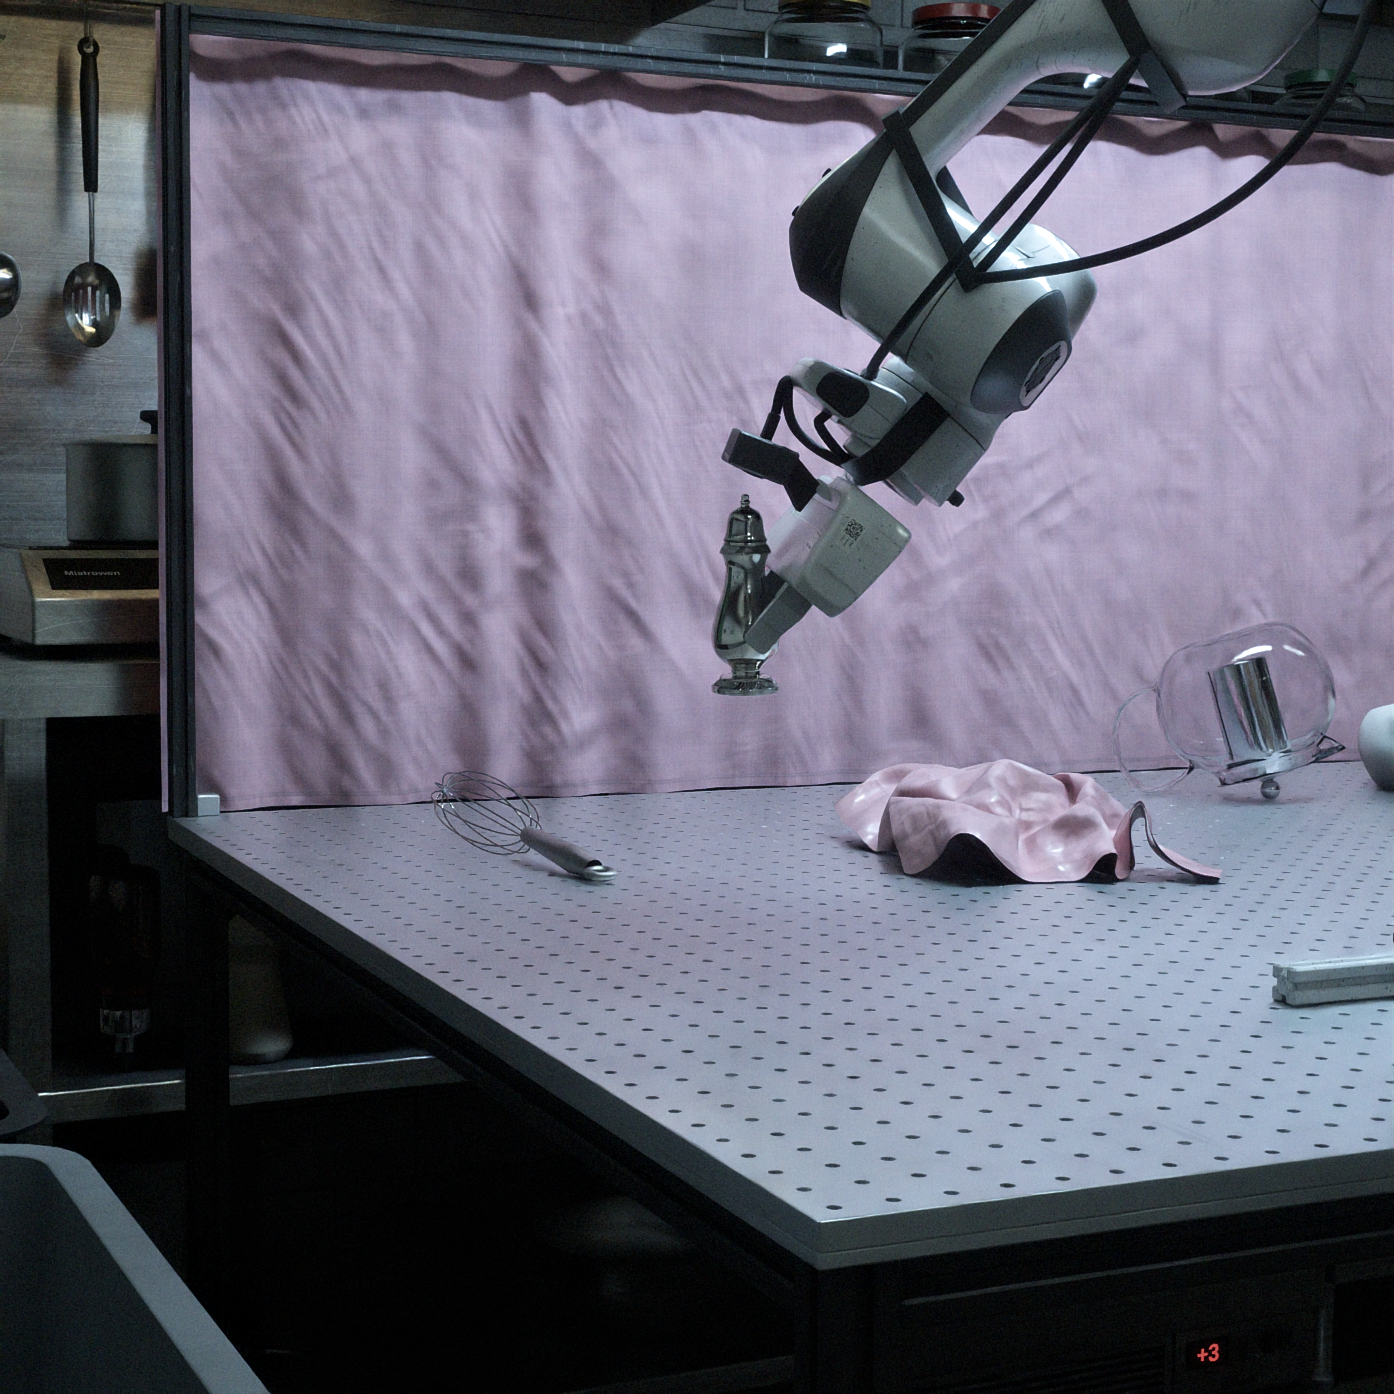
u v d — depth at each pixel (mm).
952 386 1427
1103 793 1755
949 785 1754
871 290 1422
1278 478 2429
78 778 2191
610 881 1649
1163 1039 1170
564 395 2104
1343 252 2441
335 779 2055
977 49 1397
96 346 2536
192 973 1956
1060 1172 934
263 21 1945
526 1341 2456
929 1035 1175
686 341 2158
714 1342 2458
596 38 2829
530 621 2115
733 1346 2446
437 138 2043
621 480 2131
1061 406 2325
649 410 2136
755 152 2166
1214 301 2378
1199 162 2354
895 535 1455
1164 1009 1241
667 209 2139
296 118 1992
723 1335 2478
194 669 1959
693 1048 1143
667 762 2164
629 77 2109
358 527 2036
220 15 1927
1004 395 1425
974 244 1326
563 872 1688
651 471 2140
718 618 1537
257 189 1990
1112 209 2322
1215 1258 956
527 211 2078
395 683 2058
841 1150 964
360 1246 2766
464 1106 2865
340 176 2012
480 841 1840
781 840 1859
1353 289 2453
